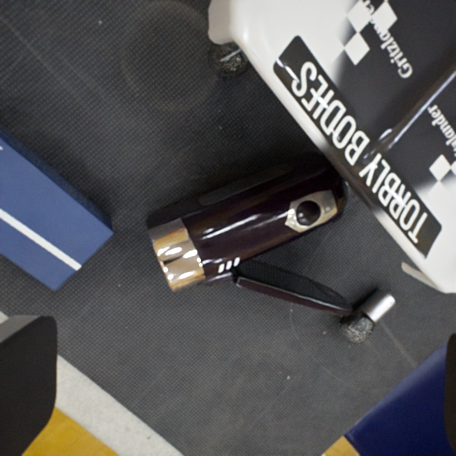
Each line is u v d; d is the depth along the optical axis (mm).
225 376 356
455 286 231
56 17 264
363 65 204
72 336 315
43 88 271
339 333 374
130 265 312
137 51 279
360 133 208
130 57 279
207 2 282
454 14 213
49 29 265
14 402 89
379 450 743
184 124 297
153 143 295
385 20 204
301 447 393
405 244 220
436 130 224
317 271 353
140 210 304
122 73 280
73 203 261
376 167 213
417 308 387
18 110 271
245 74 299
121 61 278
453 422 98
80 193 287
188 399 352
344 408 395
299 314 359
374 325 381
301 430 389
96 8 268
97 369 326
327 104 198
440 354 793
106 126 285
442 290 232
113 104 283
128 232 306
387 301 358
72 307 310
